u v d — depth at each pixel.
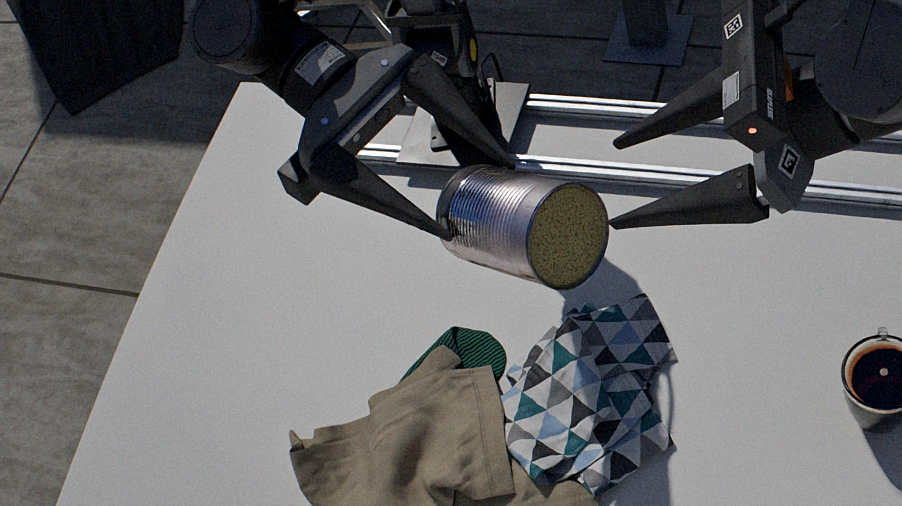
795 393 1.164
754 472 1.116
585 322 1.199
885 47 0.614
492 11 2.556
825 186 1.283
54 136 2.384
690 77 2.433
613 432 1.128
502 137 1.315
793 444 1.133
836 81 0.624
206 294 1.229
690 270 1.245
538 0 2.572
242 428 1.136
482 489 1.075
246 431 1.135
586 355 1.138
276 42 0.739
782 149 0.690
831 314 1.214
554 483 1.087
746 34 0.662
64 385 2.018
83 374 2.033
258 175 1.324
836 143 0.703
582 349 1.139
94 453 1.115
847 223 1.278
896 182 1.309
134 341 1.194
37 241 2.215
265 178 1.321
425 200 1.299
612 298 1.225
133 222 2.239
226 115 1.380
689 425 1.144
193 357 1.183
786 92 0.686
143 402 1.151
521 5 2.565
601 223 0.786
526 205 0.739
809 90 0.691
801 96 0.692
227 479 1.104
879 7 0.613
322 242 1.268
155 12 2.565
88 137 2.378
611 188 1.306
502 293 1.229
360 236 1.272
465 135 0.815
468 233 0.771
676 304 1.221
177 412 1.145
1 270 2.173
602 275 1.241
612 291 1.230
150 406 1.148
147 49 2.509
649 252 1.258
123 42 2.513
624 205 1.293
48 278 2.160
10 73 2.511
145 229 2.228
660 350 1.186
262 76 0.773
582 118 1.361
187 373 1.172
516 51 2.483
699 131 1.351
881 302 1.222
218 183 1.318
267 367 1.177
